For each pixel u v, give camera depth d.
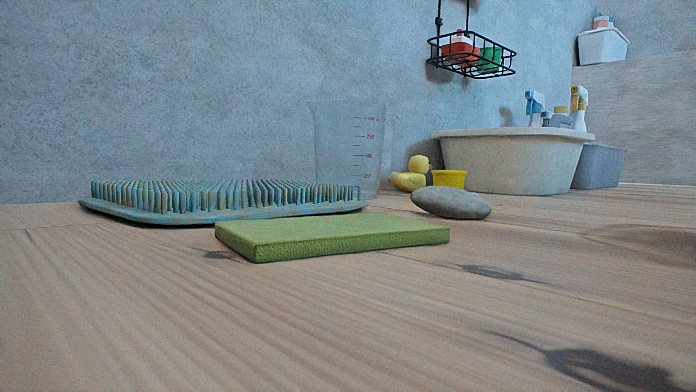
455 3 1.024
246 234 0.241
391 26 0.863
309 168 0.736
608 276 0.216
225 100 0.615
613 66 1.529
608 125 1.548
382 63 0.851
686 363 0.120
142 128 0.536
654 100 1.444
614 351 0.127
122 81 0.516
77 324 0.135
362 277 0.200
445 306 0.162
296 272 0.206
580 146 0.873
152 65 0.540
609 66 1.538
